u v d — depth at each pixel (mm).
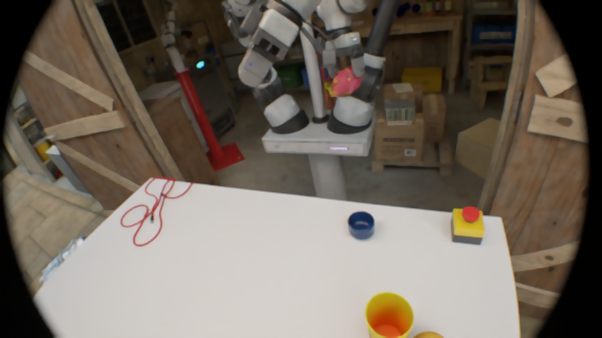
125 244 852
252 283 641
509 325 426
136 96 1381
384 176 2013
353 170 2155
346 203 797
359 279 591
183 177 1815
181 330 570
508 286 487
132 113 1369
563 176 623
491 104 2541
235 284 648
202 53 3465
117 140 1468
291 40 369
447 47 3062
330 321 528
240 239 769
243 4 563
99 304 664
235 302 607
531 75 554
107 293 692
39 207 2862
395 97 2141
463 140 1810
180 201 990
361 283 582
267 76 1009
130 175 1645
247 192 947
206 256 742
